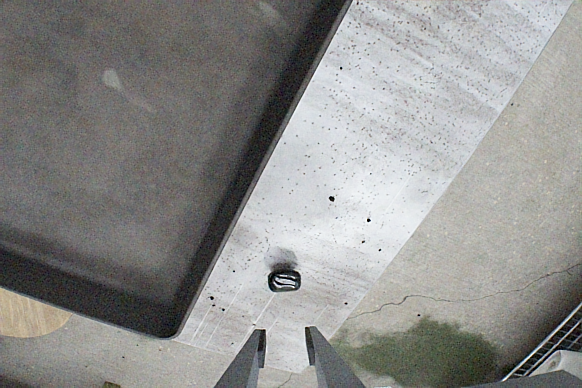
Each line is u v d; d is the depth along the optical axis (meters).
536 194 1.391
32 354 1.631
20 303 0.685
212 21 0.257
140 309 0.349
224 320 0.388
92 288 0.342
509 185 1.364
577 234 1.501
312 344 0.167
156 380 1.738
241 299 0.376
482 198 1.381
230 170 0.307
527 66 0.287
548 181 1.368
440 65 0.284
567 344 1.858
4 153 0.288
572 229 1.486
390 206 0.338
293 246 0.351
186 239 0.336
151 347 1.630
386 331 1.668
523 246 1.504
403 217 0.344
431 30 0.271
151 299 0.360
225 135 0.295
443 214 1.401
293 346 0.412
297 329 0.400
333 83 0.286
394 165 0.320
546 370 1.489
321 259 0.360
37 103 0.272
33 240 0.327
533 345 1.823
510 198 1.390
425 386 1.893
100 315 0.328
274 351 0.414
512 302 1.653
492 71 0.287
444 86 0.291
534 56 0.283
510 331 1.748
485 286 1.589
